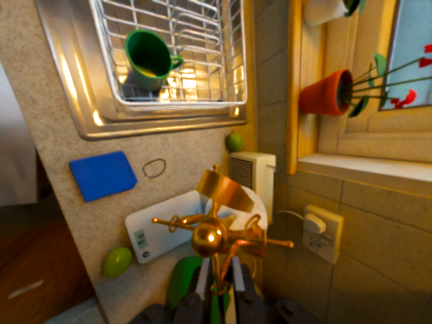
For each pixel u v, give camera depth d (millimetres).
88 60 290
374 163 348
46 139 274
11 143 345
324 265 428
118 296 386
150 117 364
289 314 59
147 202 389
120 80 322
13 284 487
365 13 359
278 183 521
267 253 662
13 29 236
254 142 567
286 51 401
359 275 353
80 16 275
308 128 450
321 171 390
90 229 331
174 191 424
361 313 366
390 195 279
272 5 410
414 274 272
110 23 299
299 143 436
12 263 582
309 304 507
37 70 255
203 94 429
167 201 399
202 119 433
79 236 323
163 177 401
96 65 297
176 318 61
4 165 345
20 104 251
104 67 304
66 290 449
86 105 294
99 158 311
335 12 314
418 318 279
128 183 348
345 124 429
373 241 316
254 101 534
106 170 322
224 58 447
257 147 577
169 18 332
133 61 300
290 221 508
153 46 275
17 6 234
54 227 797
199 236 71
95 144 313
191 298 69
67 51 269
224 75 420
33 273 521
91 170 308
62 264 547
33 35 247
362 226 328
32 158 366
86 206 321
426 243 252
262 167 400
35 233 760
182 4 363
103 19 274
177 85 387
